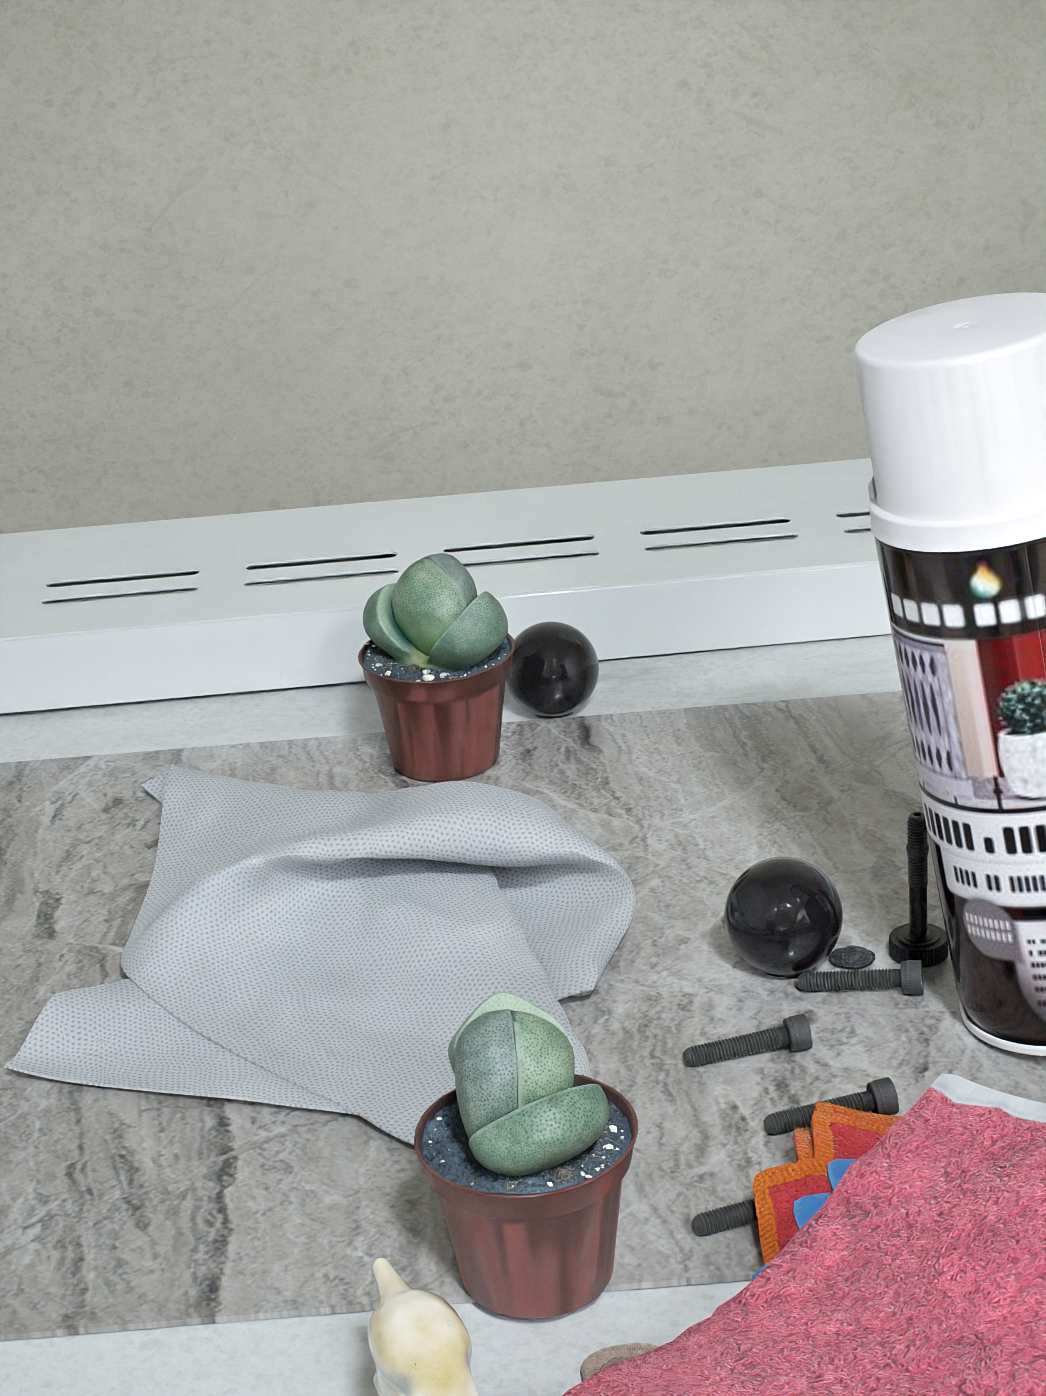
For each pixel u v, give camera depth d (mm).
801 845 860
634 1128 643
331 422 1289
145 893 863
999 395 659
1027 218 1259
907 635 699
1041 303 686
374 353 1276
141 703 1009
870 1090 713
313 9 1208
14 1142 735
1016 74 1231
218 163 1236
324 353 1275
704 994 779
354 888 827
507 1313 646
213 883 814
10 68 1215
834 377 1288
